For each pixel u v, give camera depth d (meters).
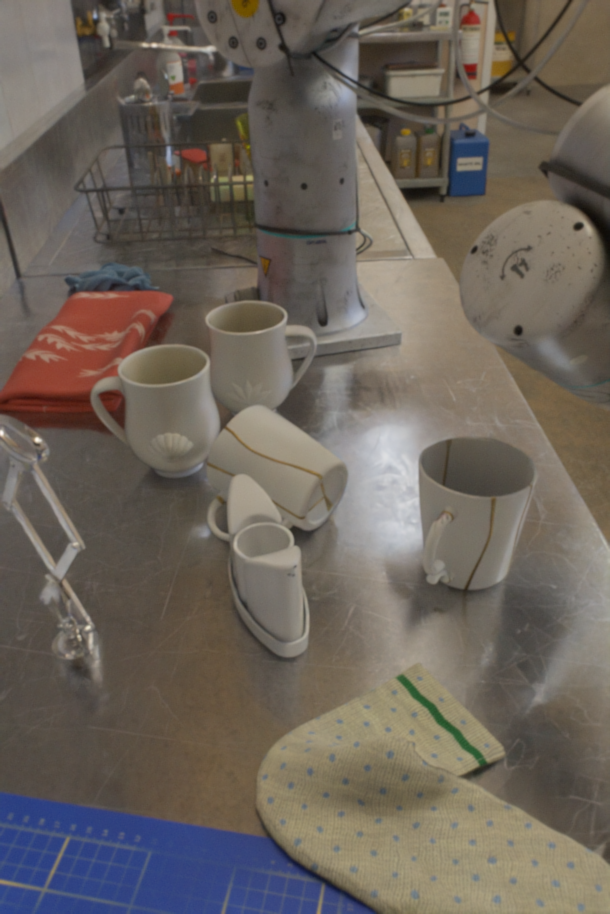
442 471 0.625
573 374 0.562
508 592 0.606
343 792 0.444
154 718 0.517
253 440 0.655
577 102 0.669
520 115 6.711
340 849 0.429
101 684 0.542
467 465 0.628
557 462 0.752
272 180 0.884
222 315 0.818
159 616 0.595
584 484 2.233
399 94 4.335
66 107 1.586
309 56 0.817
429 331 1.008
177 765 0.487
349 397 0.870
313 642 0.569
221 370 0.789
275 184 0.884
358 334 0.964
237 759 0.490
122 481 0.746
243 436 0.658
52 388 0.857
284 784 0.457
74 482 0.747
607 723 0.504
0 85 1.293
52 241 1.359
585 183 0.490
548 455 0.763
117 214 1.501
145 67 2.598
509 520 0.562
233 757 0.491
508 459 0.609
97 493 0.731
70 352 0.929
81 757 0.494
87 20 1.960
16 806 0.465
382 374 0.913
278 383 0.798
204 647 0.568
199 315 1.072
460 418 0.826
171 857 0.436
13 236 1.194
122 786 0.476
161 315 1.076
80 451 0.793
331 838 0.434
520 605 0.594
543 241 0.502
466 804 0.448
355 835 0.436
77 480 0.750
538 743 0.493
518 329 0.510
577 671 0.540
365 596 0.607
